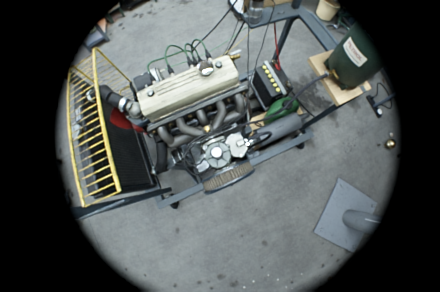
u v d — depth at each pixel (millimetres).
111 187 479
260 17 609
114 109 462
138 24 1627
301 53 1509
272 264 1095
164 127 498
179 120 494
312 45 1536
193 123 576
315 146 1297
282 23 1603
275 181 1237
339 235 1120
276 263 1096
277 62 1029
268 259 1105
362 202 1173
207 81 437
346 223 1099
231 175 392
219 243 1136
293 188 1223
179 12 1653
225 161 396
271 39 1548
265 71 1000
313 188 1221
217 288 1054
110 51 1546
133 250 1115
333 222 1146
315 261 1090
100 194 421
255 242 1136
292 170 1255
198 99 475
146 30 1598
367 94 1411
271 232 1151
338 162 1265
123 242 1128
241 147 476
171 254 1115
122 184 539
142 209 1191
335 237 1117
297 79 1440
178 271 1085
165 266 1092
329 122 1344
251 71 1228
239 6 1445
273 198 1208
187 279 1070
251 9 568
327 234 1126
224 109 502
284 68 1467
